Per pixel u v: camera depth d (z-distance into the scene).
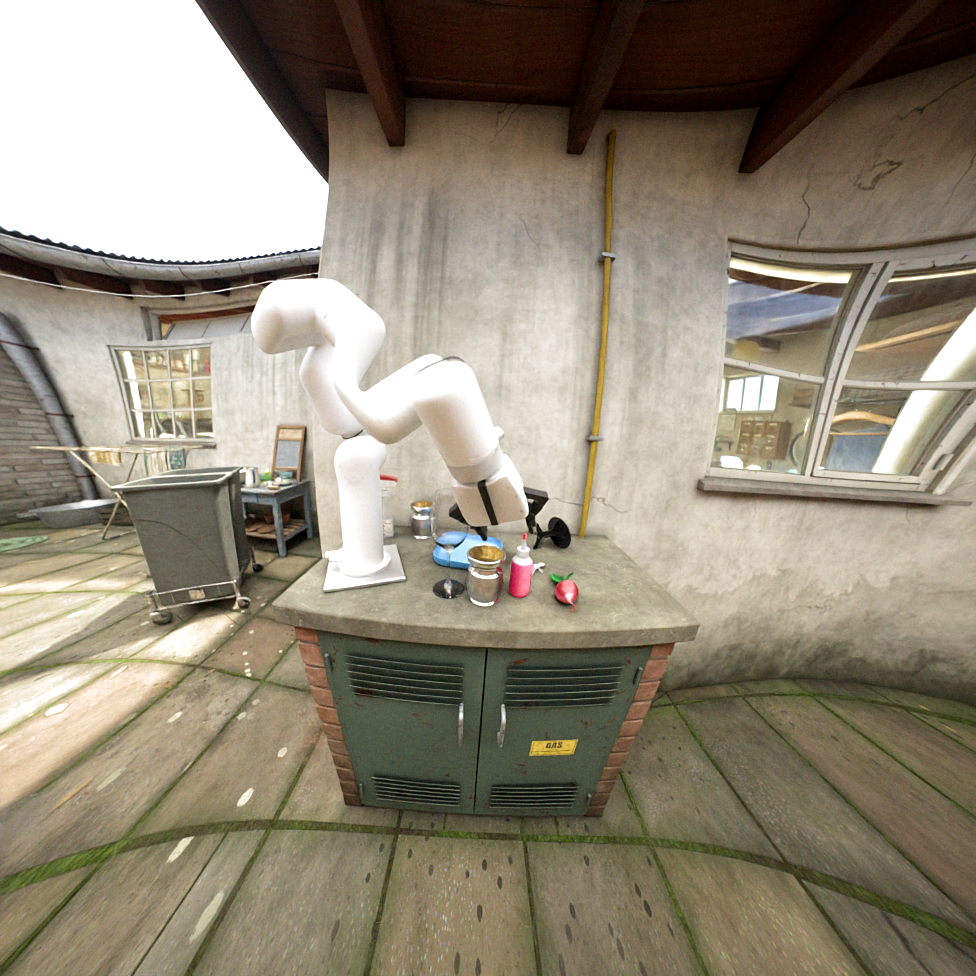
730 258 0.800
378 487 0.572
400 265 0.739
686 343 0.782
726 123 0.643
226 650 1.095
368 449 0.528
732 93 0.612
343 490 0.535
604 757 0.574
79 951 0.521
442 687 0.509
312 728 0.838
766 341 2.514
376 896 0.520
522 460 0.860
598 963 0.488
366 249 0.726
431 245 0.727
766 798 0.705
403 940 0.487
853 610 1.002
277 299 0.300
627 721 0.551
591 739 0.550
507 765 0.570
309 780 0.682
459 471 0.315
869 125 0.655
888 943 0.579
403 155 0.660
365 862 0.554
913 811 0.753
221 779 0.666
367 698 0.520
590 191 0.685
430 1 0.501
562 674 0.502
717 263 0.723
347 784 0.611
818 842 0.656
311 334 0.439
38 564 1.612
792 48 0.570
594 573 0.651
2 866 0.610
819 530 0.918
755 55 0.568
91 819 0.633
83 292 2.065
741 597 0.977
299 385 2.279
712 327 0.768
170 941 0.508
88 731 0.778
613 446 0.851
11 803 0.682
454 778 0.584
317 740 0.801
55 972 0.513
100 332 2.133
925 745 0.910
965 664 1.050
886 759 0.846
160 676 0.923
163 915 0.526
